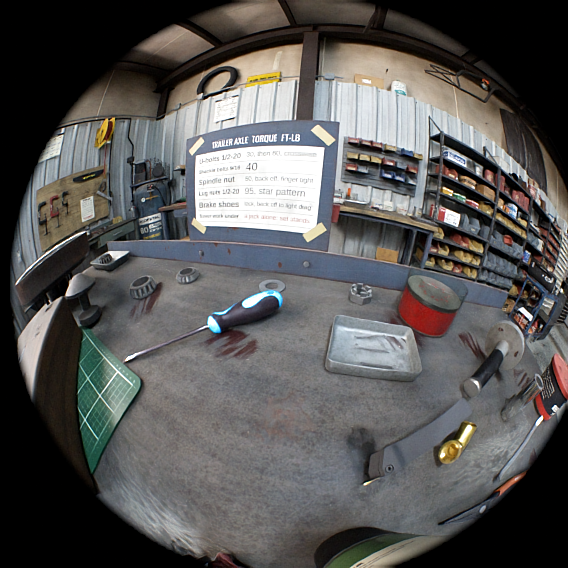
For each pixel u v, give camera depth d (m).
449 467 0.078
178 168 1.783
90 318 0.183
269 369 0.206
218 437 0.126
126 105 0.746
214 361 0.205
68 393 0.058
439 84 0.781
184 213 1.576
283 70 1.176
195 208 0.370
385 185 1.682
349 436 0.137
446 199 1.585
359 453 0.120
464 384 0.158
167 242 0.424
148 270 0.396
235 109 1.438
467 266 1.627
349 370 0.197
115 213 1.516
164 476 0.069
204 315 0.276
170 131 1.606
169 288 0.332
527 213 0.893
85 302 0.179
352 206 1.387
